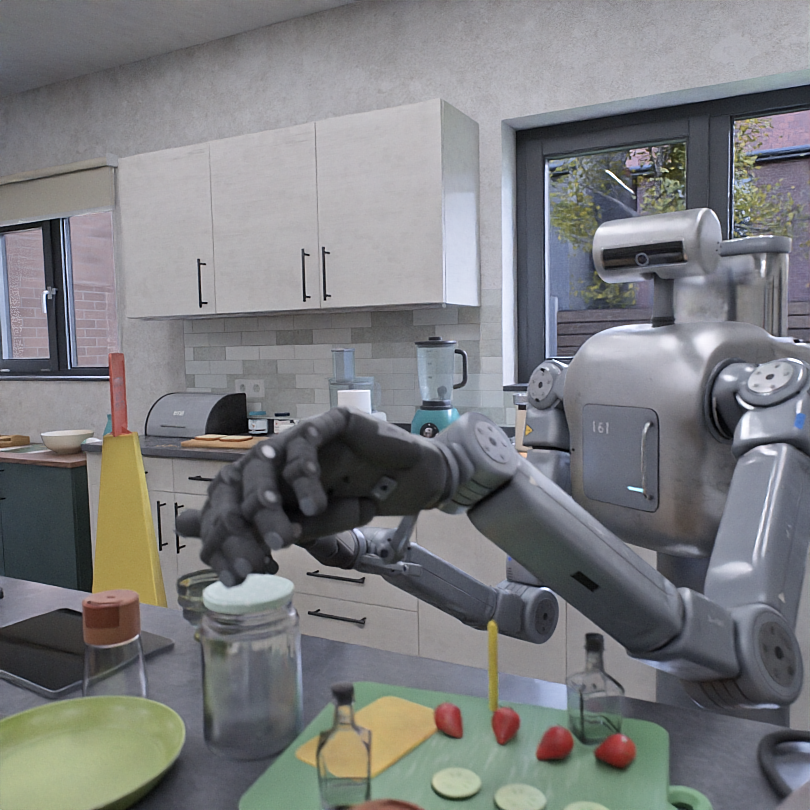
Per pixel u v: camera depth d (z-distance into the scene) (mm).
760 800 613
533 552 747
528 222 2953
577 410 1429
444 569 1292
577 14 2657
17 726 717
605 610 776
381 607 2527
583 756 653
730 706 857
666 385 1250
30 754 694
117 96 3705
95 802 619
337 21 3103
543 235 2934
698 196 2661
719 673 812
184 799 630
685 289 1489
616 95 2618
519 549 748
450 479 668
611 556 762
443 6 2885
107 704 753
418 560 1246
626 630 787
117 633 762
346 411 571
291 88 3233
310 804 592
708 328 1270
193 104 3488
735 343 1255
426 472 628
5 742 703
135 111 3658
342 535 1115
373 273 2721
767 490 998
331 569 2609
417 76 2958
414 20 2945
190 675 871
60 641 958
